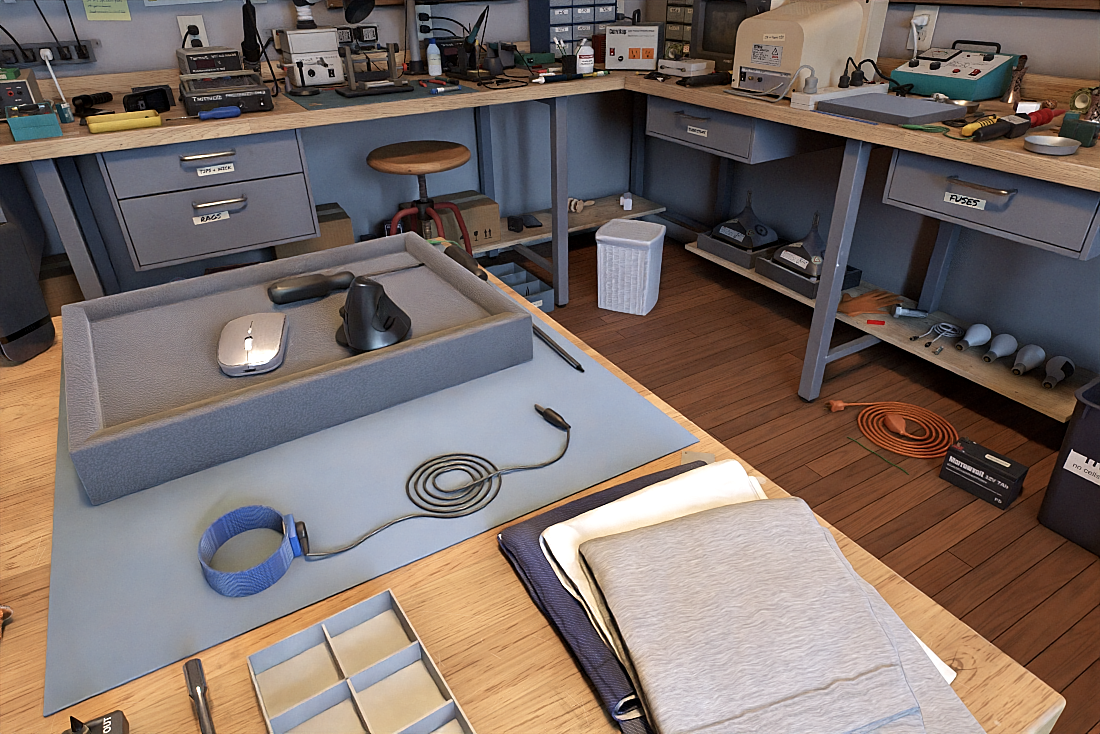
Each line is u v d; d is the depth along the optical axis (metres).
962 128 1.453
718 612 0.376
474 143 2.751
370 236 2.591
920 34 1.941
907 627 0.404
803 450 1.770
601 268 2.433
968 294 2.033
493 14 2.571
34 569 0.455
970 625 1.301
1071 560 1.435
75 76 2.009
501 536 0.457
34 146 1.504
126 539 0.475
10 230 0.656
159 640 0.403
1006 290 1.936
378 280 0.775
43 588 0.441
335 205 2.457
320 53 2.076
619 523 0.447
